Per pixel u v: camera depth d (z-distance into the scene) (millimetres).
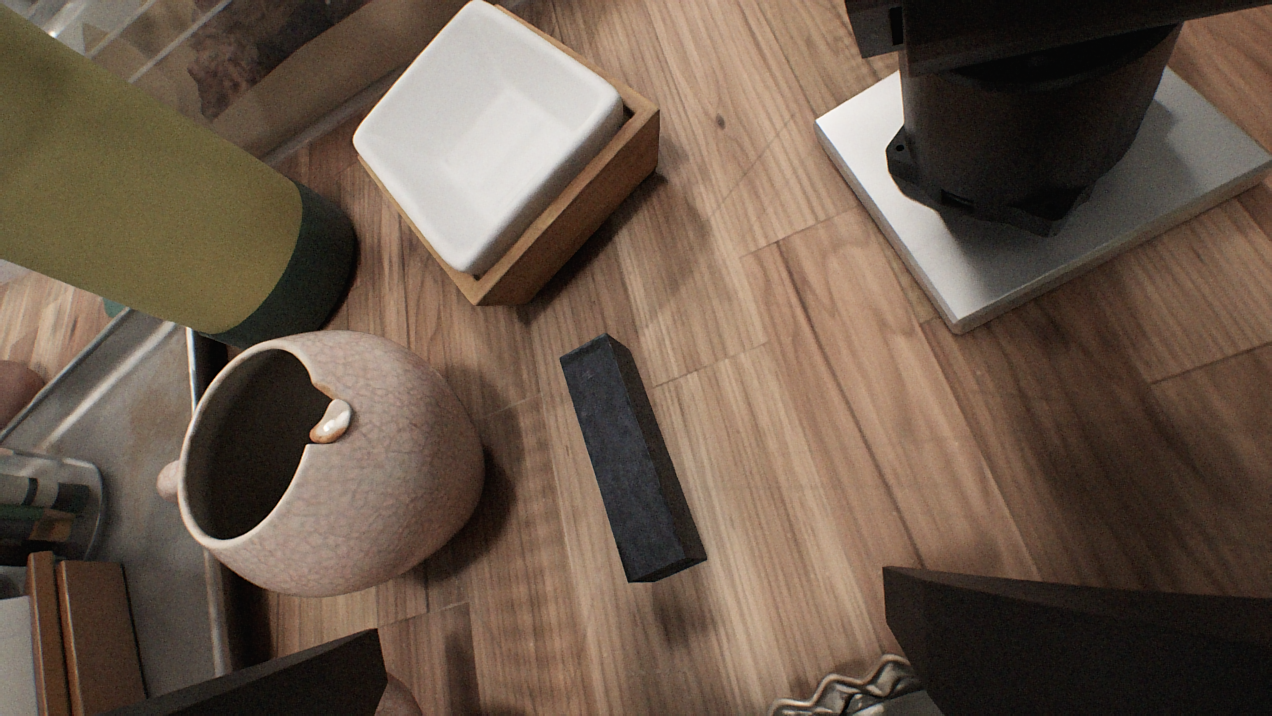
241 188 263
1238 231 161
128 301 256
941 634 83
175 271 249
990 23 91
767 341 209
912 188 193
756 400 204
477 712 209
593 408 206
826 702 151
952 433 176
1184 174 161
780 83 242
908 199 192
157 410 350
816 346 201
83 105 212
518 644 211
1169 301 163
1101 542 153
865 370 192
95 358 375
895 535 173
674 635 190
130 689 272
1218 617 51
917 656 91
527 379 247
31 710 253
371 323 299
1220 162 158
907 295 194
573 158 213
